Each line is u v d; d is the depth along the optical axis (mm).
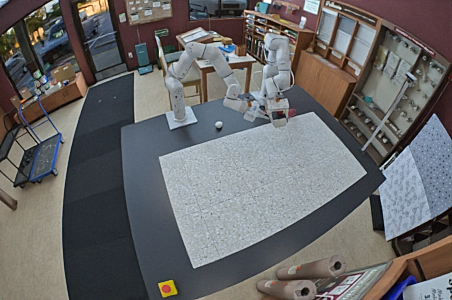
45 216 1489
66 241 1369
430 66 988
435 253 260
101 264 1309
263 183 1044
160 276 709
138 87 3153
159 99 2878
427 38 864
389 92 1716
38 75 2208
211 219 905
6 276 768
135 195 963
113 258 1371
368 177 1077
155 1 2630
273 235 858
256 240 842
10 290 681
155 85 3173
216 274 736
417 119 1381
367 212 1724
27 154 1823
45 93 2416
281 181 1054
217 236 852
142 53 3207
